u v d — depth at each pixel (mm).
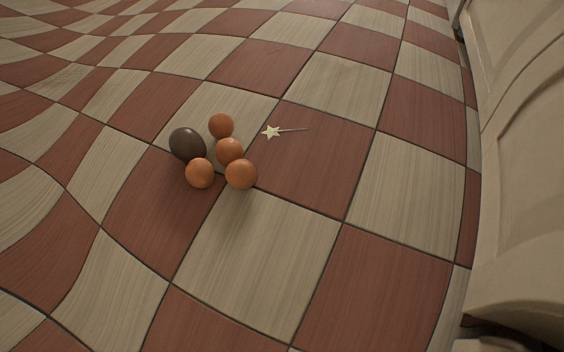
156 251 398
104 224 419
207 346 327
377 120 523
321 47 649
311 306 360
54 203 440
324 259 393
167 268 385
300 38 674
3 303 342
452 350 222
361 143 493
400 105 543
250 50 649
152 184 459
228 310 357
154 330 332
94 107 591
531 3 286
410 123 519
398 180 455
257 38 680
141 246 402
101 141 521
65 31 918
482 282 230
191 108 549
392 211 427
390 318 344
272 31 698
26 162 504
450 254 386
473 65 460
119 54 734
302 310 357
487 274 227
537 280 150
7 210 433
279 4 805
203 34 715
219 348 327
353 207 432
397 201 435
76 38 878
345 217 426
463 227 407
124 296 355
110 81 646
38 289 349
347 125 515
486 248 255
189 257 395
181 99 566
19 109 617
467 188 443
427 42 695
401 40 688
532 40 249
